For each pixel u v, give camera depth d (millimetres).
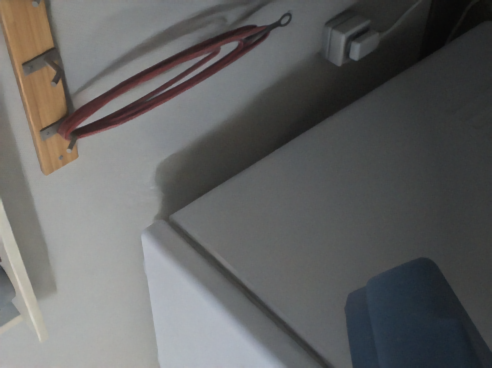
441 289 85
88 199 1144
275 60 1196
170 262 1071
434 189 1069
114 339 1443
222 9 1056
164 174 1214
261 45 1153
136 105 1025
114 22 958
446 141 1128
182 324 1163
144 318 1459
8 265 1050
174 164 1213
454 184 1069
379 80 1414
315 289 989
